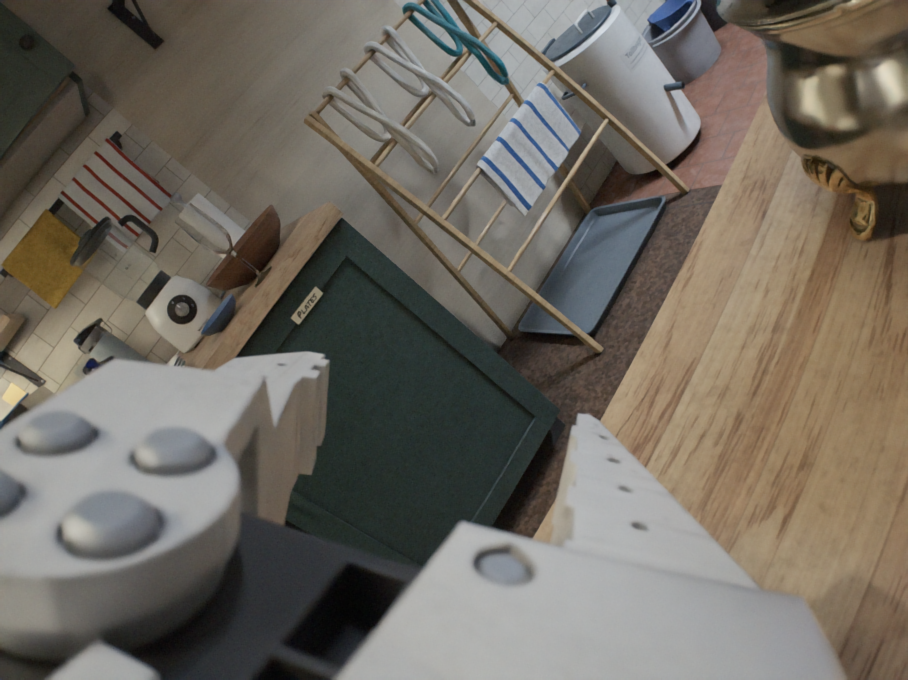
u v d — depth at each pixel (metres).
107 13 1.453
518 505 1.592
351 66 1.841
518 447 1.489
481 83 2.091
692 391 0.201
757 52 2.121
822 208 0.203
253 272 1.287
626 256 1.947
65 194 1.380
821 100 0.147
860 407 0.149
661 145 2.005
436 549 1.395
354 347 1.264
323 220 1.185
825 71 0.141
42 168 1.413
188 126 1.606
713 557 0.055
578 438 0.088
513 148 1.698
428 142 1.999
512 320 2.217
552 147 1.772
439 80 1.596
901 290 0.158
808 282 0.189
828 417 0.155
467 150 1.873
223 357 1.101
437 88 1.611
